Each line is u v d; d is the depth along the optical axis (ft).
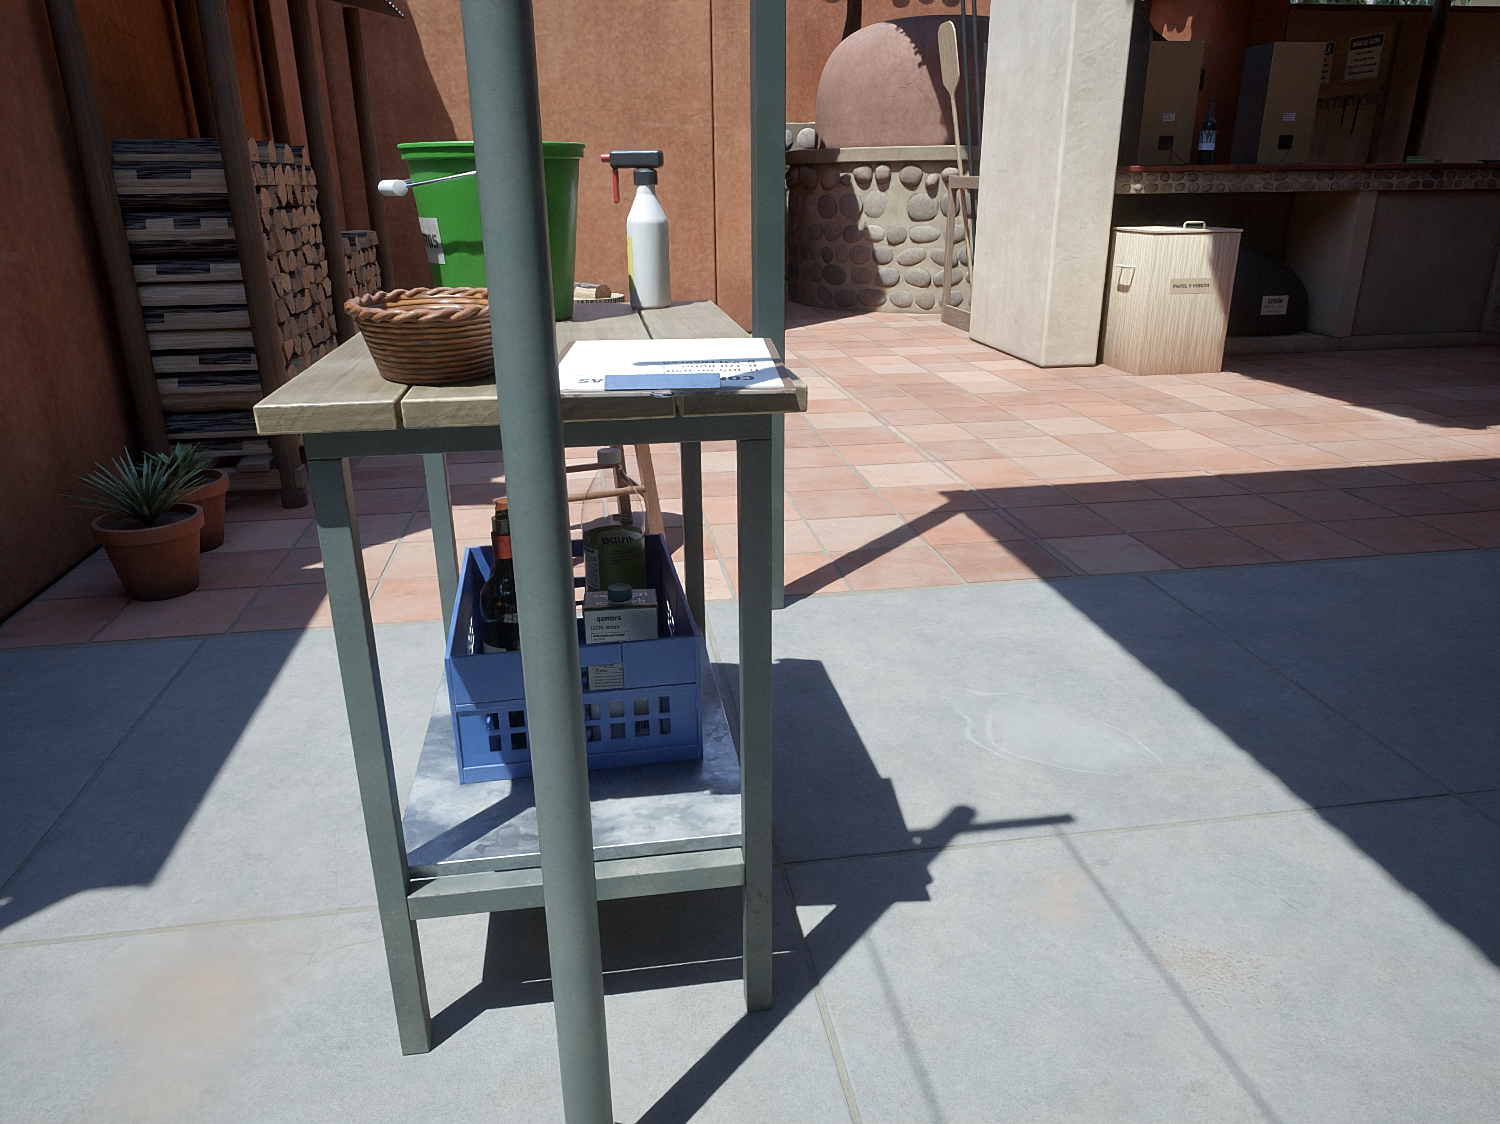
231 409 10.292
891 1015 3.964
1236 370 16.956
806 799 5.352
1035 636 7.219
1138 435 12.776
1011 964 4.215
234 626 7.544
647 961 4.253
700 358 3.419
